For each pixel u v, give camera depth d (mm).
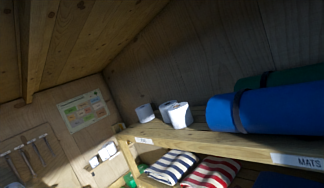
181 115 884
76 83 1757
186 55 1079
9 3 514
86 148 1747
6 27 604
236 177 969
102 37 1064
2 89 1125
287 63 742
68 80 1671
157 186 1128
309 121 436
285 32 707
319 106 418
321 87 433
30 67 820
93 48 1171
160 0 947
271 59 777
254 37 790
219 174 942
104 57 1489
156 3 959
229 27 846
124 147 1275
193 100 1177
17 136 1420
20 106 1464
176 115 885
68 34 843
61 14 673
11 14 558
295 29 683
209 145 663
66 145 1641
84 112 1770
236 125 578
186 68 1116
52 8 618
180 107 885
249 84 723
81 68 1488
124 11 880
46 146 1533
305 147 464
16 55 808
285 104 472
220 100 636
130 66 1523
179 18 1015
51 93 1613
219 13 854
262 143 545
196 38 989
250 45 813
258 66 823
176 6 999
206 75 1035
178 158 1228
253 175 926
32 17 504
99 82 1904
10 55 785
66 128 1657
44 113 1563
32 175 1451
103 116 1885
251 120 538
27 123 1480
